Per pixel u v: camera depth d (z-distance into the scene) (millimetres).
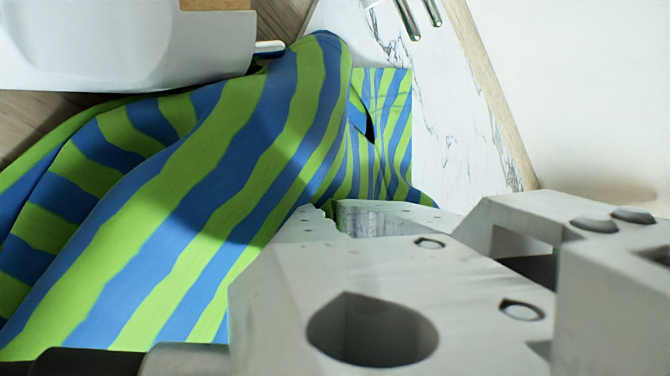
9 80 78
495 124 329
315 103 111
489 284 53
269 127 99
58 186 102
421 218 105
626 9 243
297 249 62
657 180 381
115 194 89
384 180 195
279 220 116
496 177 341
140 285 90
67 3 80
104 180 109
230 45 96
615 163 381
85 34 83
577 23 264
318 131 114
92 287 85
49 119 103
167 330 97
